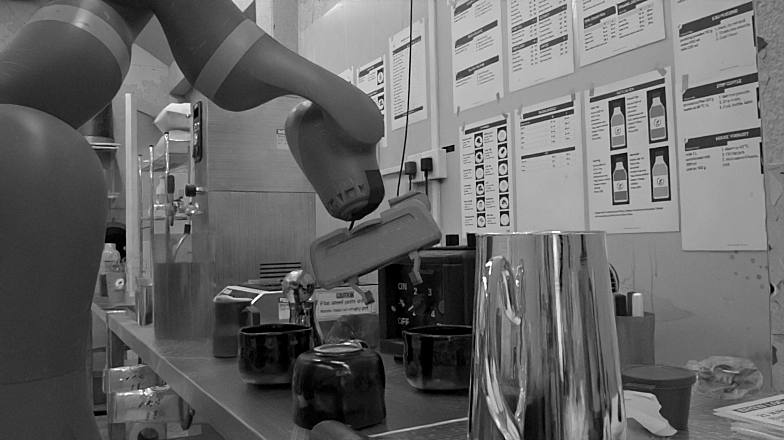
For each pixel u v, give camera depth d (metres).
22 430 0.618
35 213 0.624
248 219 2.098
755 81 1.060
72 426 0.662
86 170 0.670
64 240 0.643
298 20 2.885
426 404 0.882
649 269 1.252
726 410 0.718
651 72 1.245
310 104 0.998
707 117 1.140
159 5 0.905
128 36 0.856
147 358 1.464
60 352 0.659
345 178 0.964
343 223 2.467
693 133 1.166
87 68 0.775
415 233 0.963
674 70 1.201
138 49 4.801
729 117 1.103
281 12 2.855
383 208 2.188
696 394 0.896
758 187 1.058
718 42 1.119
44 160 0.633
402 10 2.078
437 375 0.917
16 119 0.641
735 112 1.093
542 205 1.510
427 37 1.946
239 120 2.098
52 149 0.642
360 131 0.955
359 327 1.387
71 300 0.664
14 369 0.621
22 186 0.619
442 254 1.096
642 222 1.265
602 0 1.350
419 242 0.959
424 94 1.958
